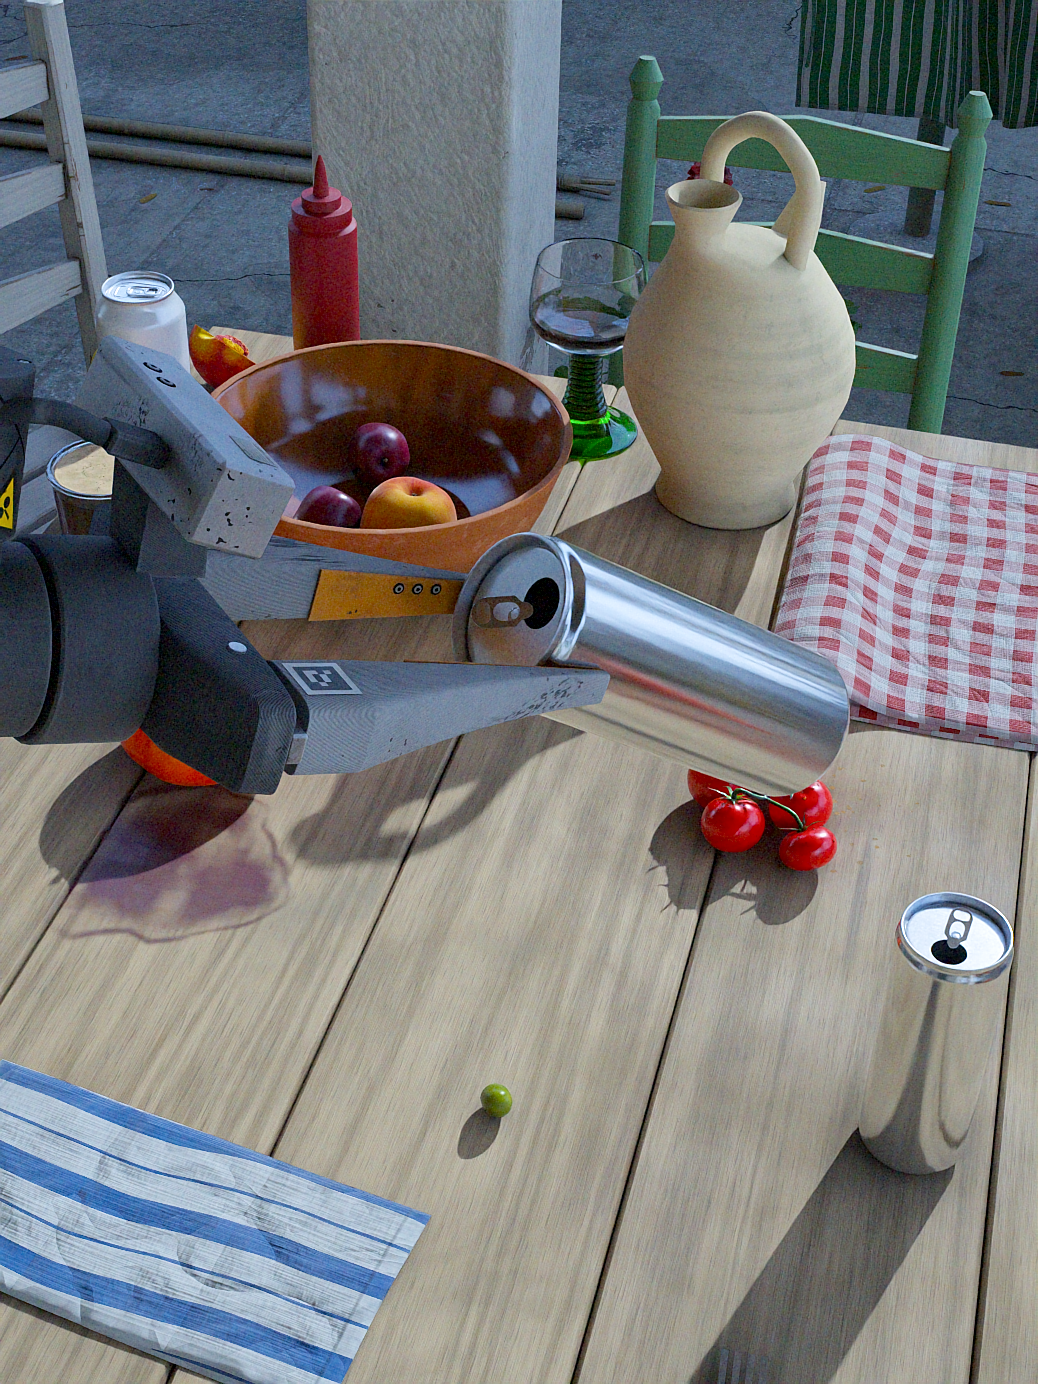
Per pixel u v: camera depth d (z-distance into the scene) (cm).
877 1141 105.8
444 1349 97.5
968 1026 99.0
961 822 129.3
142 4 463.9
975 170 197.4
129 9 461.0
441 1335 98.1
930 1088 101.7
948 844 127.6
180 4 464.4
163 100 417.8
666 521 156.4
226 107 415.6
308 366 158.1
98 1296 99.0
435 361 159.2
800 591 145.8
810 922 121.7
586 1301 100.0
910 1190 105.9
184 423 55.2
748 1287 100.8
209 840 126.0
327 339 164.8
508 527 143.0
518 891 123.2
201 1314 98.4
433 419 160.5
